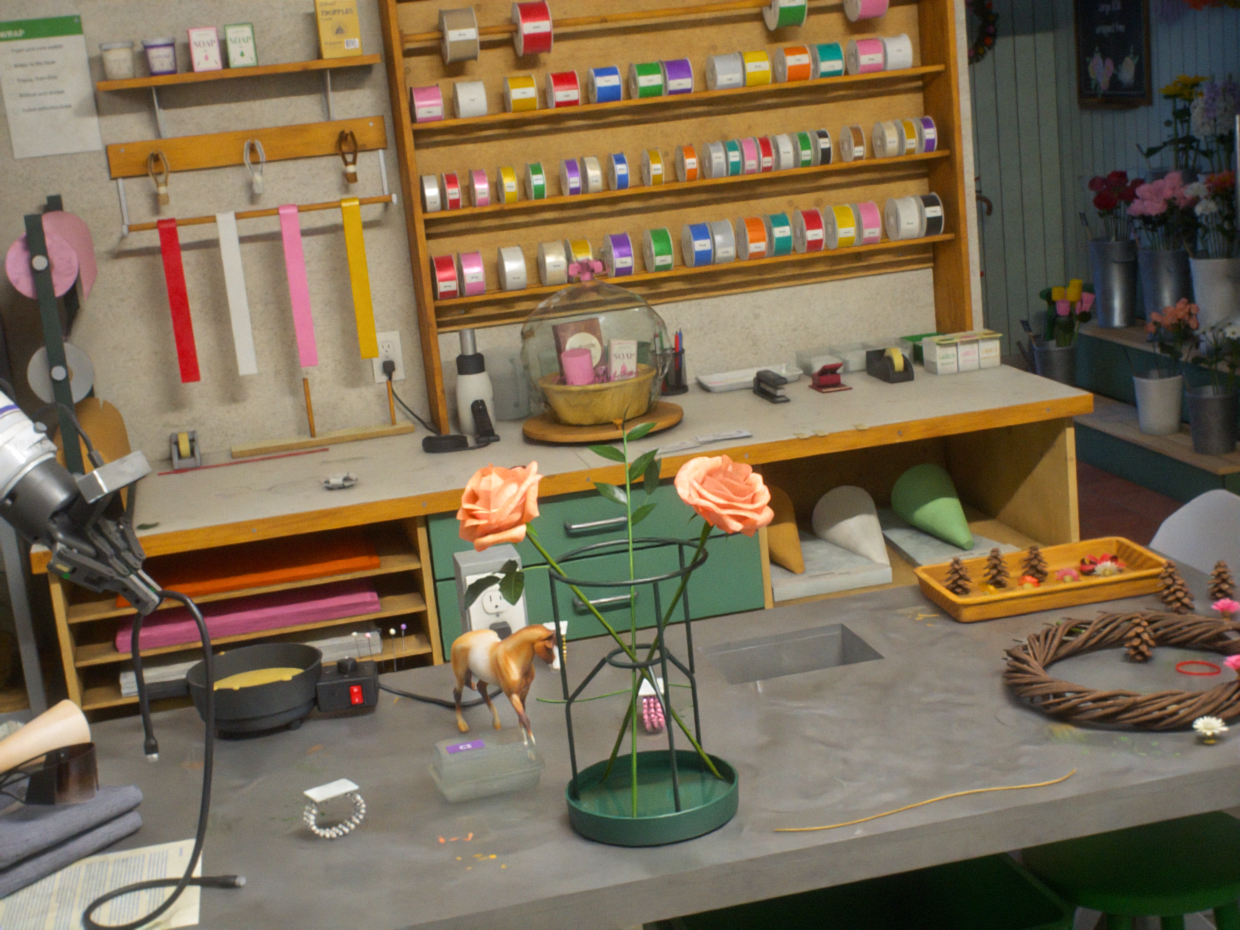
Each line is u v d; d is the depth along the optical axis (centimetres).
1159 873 231.3
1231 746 196.5
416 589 379.0
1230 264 640.5
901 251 445.0
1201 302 649.1
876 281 446.7
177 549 348.5
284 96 408.2
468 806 201.2
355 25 397.2
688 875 180.5
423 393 427.5
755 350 443.3
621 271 416.6
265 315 416.2
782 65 418.1
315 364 403.7
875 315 448.3
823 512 417.4
